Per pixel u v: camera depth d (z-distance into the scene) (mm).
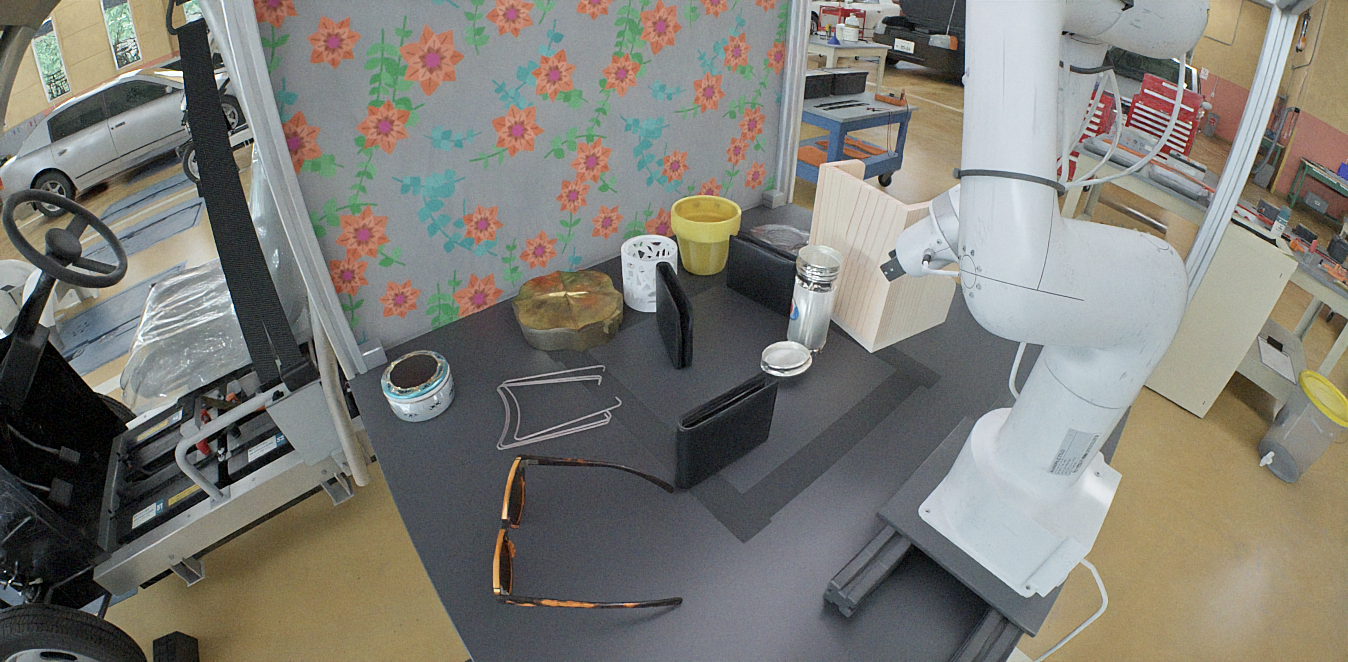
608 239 828
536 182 696
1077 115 335
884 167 3020
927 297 660
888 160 3010
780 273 694
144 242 2978
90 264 716
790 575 432
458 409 585
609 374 634
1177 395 1638
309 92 451
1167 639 954
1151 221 2032
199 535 899
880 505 485
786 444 549
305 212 489
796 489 504
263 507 993
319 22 419
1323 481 1222
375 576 1201
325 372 911
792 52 848
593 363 649
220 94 3806
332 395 947
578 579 429
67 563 691
